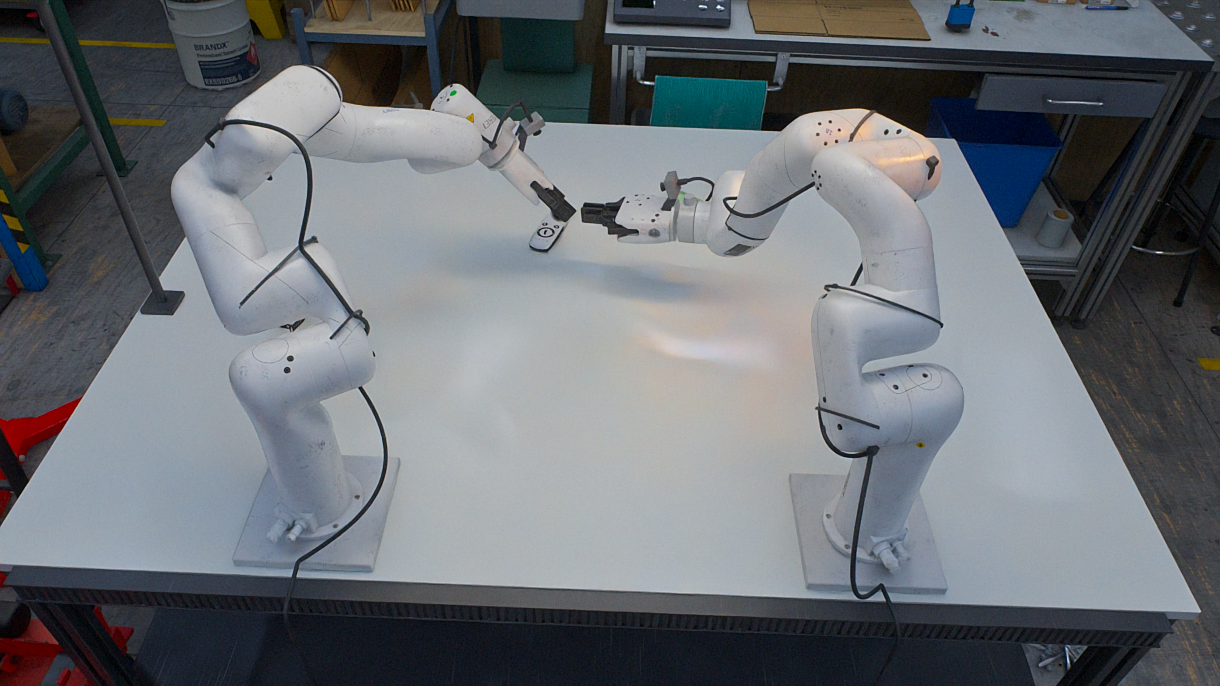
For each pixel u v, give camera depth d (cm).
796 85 301.1
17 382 245.8
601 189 195.1
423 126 130.4
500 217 186.1
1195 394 255.3
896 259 104.4
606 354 156.0
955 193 198.1
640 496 133.1
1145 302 286.2
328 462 118.0
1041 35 220.7
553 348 156.7
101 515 127.8
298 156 201.9
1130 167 236.8
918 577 122.0
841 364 103.4
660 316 164.0
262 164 109.5
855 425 103.7
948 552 127.2
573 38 265.2
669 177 149.4
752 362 155.5
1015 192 263.1
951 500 134.2
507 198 191.5
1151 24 228.2
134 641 190.0
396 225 183.0
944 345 160.2
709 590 121.6
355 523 126.0
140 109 361.5
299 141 103.5
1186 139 229.4
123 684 150.3
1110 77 219.9
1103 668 134.4
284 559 121.3
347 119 125.8
